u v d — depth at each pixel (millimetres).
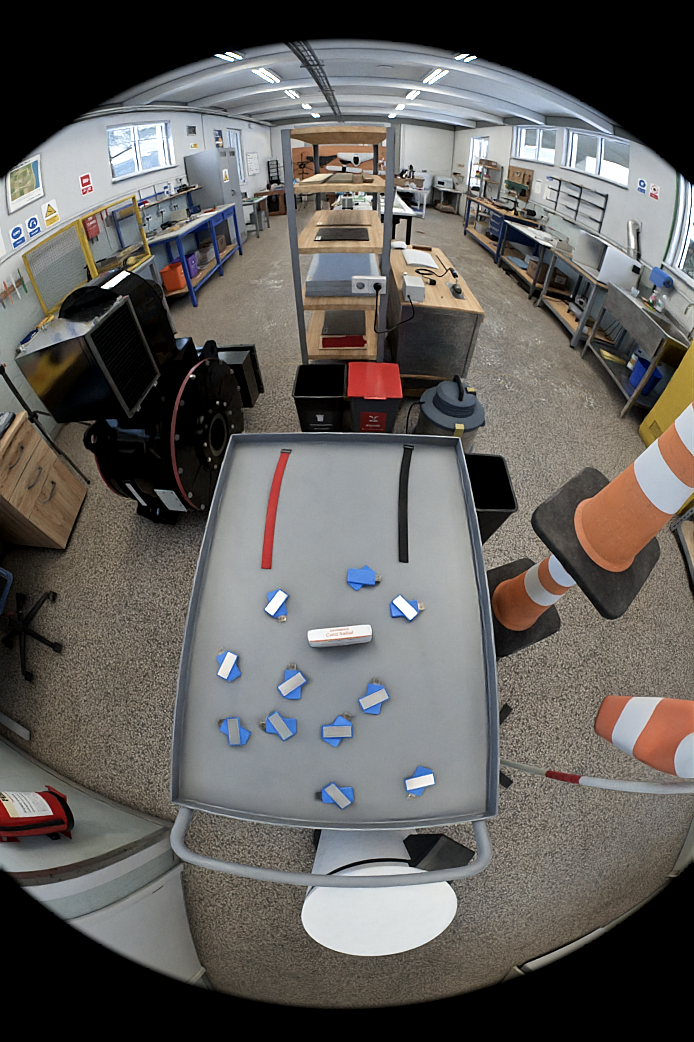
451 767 474
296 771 479
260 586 647
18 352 1445
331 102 2415
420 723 518
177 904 645
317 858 633
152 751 1113
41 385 809
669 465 340
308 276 1427
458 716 520
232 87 1298
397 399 1494
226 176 2956
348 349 1700
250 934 631
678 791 193
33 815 369
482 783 453
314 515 724
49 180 751
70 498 1604
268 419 2024
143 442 1178
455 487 756
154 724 1176
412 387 2064
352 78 1400
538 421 2030
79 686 1223
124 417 954
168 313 2490
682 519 1483
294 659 578
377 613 619
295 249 1162
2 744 873
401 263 1714
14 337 1369
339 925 361
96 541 1619
